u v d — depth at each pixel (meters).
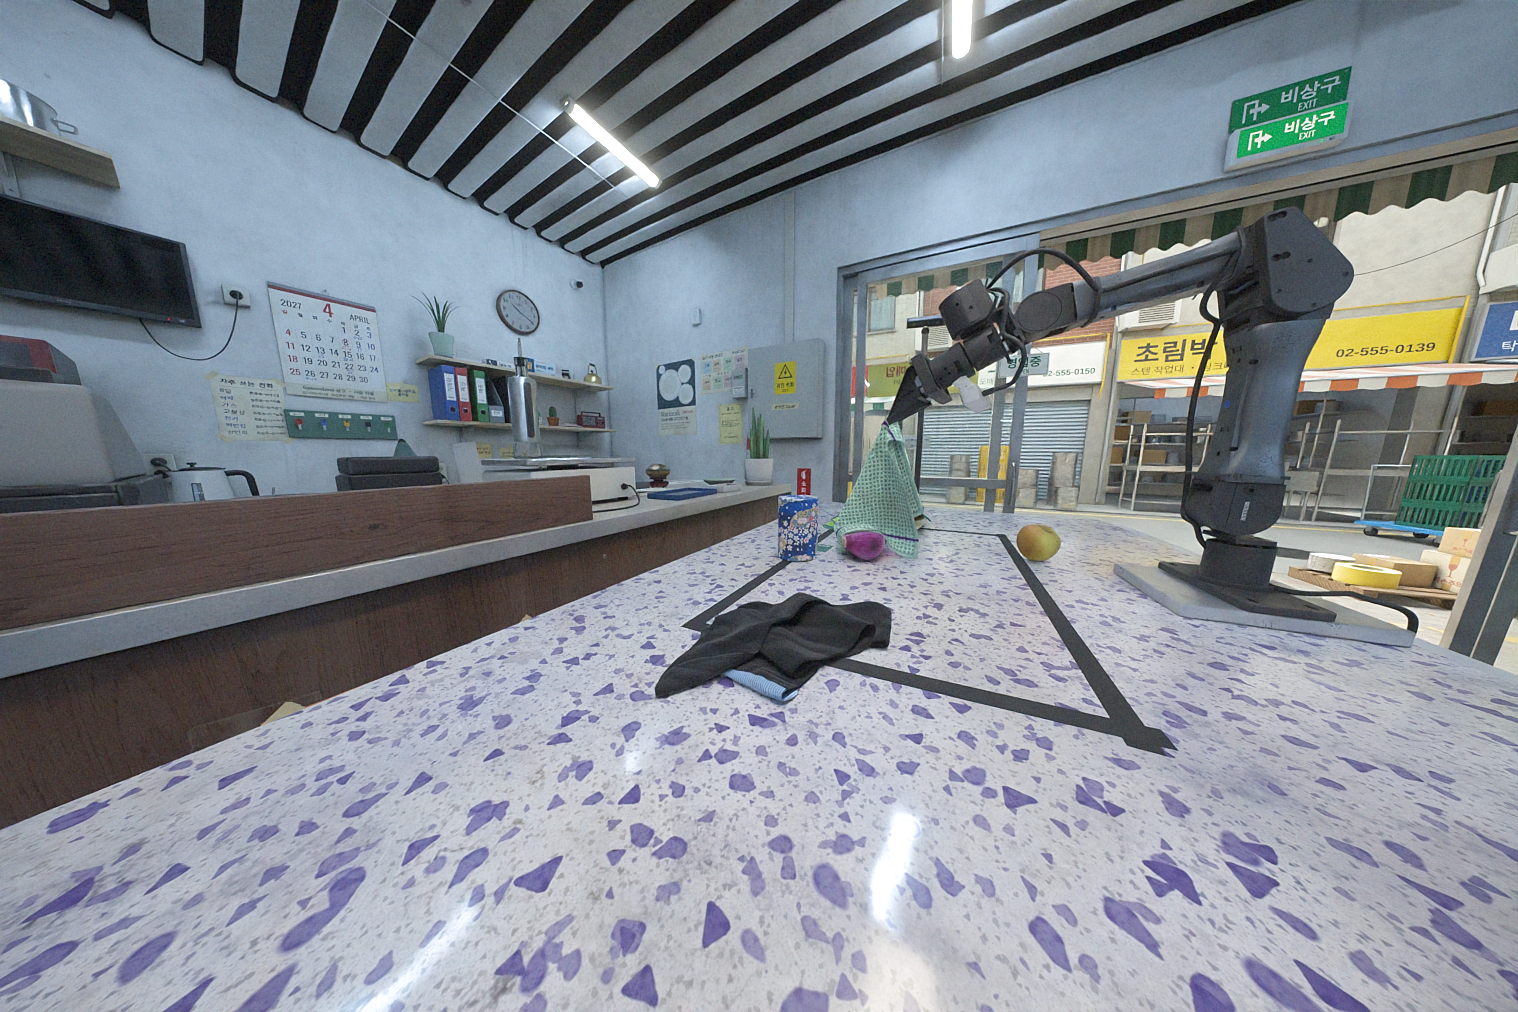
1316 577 2.535
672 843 0.169
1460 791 0.176
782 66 1.391
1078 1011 0.110
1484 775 0.184
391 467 0.639
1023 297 1.671
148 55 1.174
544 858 0.160
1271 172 1.217
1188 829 0.167
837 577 0.561
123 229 1.140
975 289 0.504
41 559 0.229
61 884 0.136
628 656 0.338
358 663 0.391
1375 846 0.153
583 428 2.755
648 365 2.919
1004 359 1.739
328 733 0.229
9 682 0.222
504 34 1.255
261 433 1.514
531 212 2.259
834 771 0.211
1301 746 0.212
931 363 0.567
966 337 0.545
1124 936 0.129
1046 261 2.276
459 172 1.903
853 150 1.814
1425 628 1.849
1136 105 1.351
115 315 1.182
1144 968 0.119
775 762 0.219
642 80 1.439
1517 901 0.129
